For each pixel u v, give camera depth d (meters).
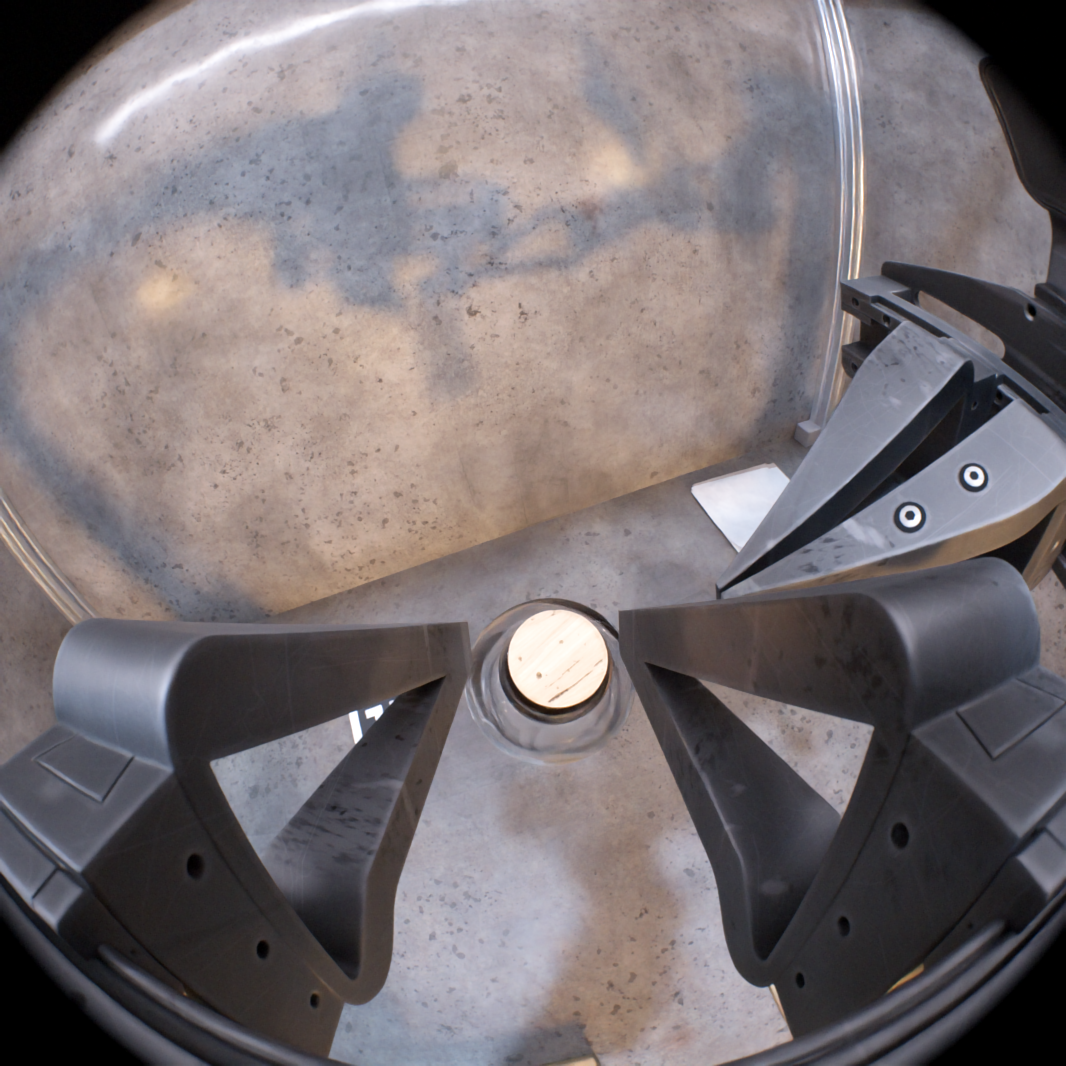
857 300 0.110
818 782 0.294
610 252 0.362
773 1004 0.166
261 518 0.419
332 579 0.502
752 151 0.311
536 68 0.227
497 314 0.373
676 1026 0.174
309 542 0.459
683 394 0.495
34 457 0.253
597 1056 0.163
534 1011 0.200
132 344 0.258
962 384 0.062
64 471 0.283
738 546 0.471
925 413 0.064
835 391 0.539
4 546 0.251
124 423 0.295
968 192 0.199
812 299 0.454
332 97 0.200
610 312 0.404
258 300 0.290
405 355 0.371
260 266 0.273
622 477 0.548
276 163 0.222
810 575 0.066
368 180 0.261
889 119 0.227
